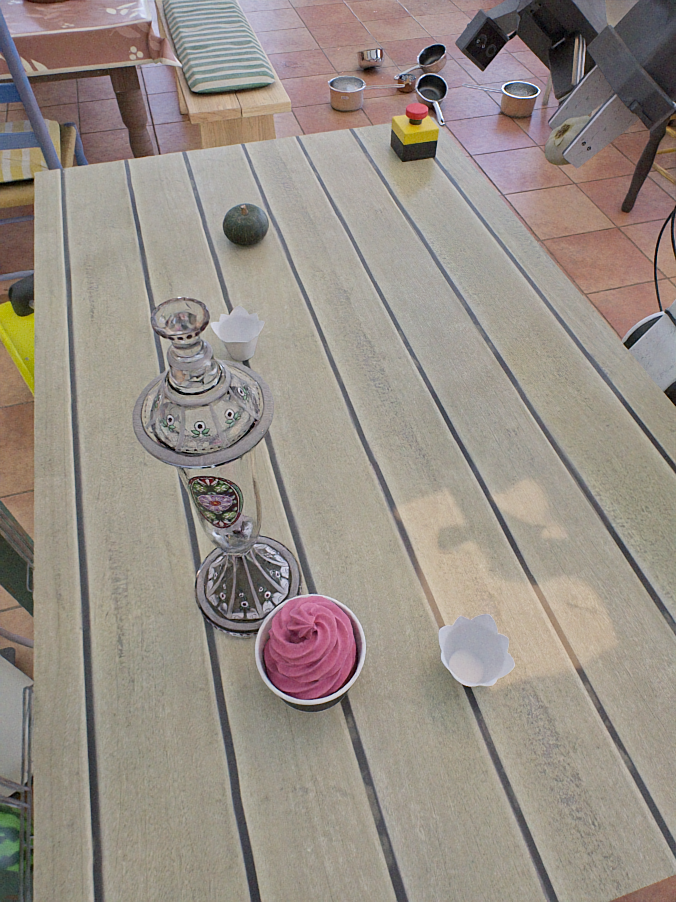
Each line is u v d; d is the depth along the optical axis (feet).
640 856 1.608
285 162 3.756
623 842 1.626
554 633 1.970
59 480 2.321
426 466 2.369
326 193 3.545
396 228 3.336
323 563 2.116
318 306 2.939
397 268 3.121
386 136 3.961
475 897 1.553
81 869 1.585
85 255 3.175
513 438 2.455
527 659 1.919
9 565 3.173
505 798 1.687
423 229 3.331
